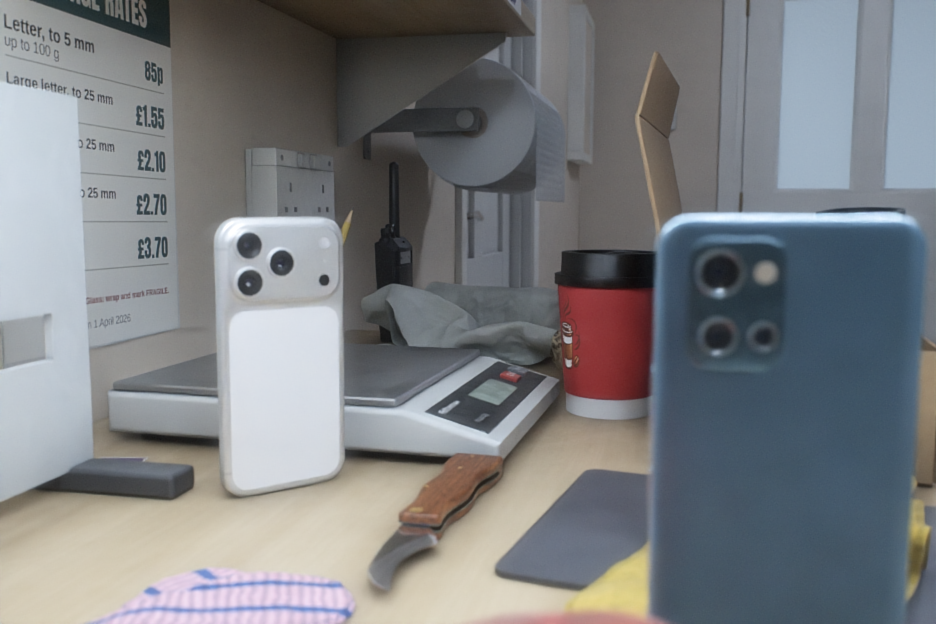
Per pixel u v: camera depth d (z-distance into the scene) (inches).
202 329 31.61
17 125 17.42
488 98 46.92
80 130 24.83
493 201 92.67
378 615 13.52
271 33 36.16
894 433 9.28
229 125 33.06
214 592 13.60
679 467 9.44
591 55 136.16
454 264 66.20
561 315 26.81
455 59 41.47
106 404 26.43
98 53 25.49
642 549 15.62
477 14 37.08
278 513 18.03
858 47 132.13
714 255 9.12
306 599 13.55
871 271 9.11
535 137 47.22
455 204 65.87
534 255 99.25
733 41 135.16
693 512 9.49
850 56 132.86
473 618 13.43
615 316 25.52
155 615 12.50
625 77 139.94
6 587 14.48
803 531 9.45
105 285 26.10
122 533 16.89
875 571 9.46
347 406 21.77
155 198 28.44
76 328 19.33
